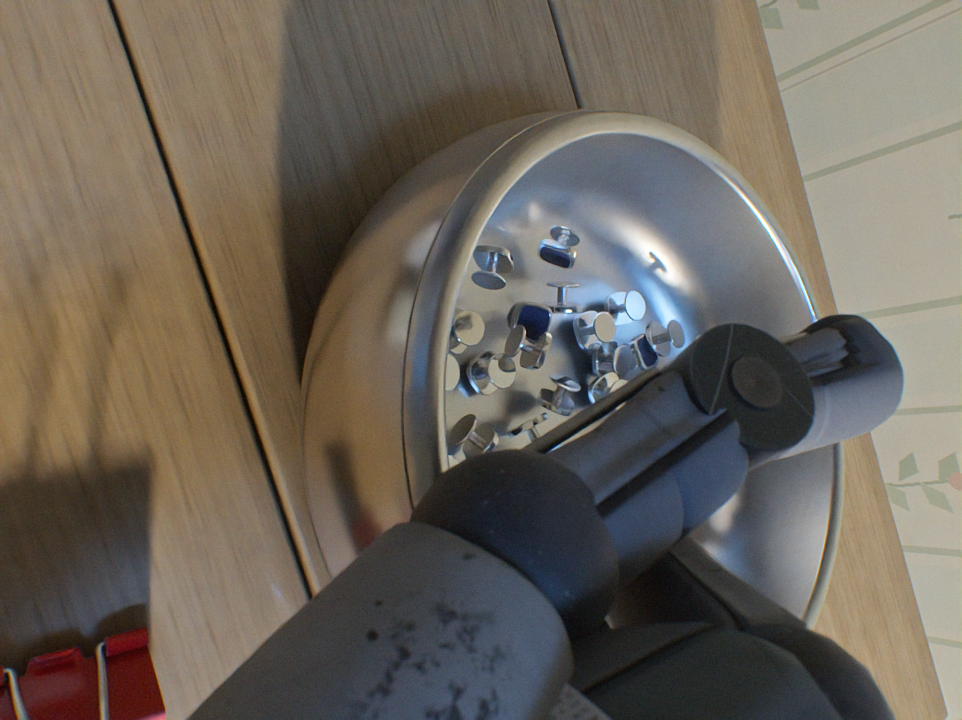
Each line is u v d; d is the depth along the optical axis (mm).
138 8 168
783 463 234
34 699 132
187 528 160
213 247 171
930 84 324
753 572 222
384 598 58
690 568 83
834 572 324
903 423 374
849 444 347
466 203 147
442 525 67
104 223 157
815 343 93
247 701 53
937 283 344
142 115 165
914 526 384
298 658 55
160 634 154
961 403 350
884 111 340
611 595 69
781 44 367
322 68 196
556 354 222
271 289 179
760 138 332
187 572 159
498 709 53
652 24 291
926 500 376
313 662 54
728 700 56
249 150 180
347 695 51
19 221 148
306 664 54
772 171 335
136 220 161
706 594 74
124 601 151
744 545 230
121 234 159
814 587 206
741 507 239
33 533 143
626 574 72
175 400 162
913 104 331
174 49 172
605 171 205
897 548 363
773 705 55
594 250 234
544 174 197
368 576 61
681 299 248
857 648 327
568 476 71
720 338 85
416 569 60
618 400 86
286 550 173
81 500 148
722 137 313
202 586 160
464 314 188
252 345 174
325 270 188
